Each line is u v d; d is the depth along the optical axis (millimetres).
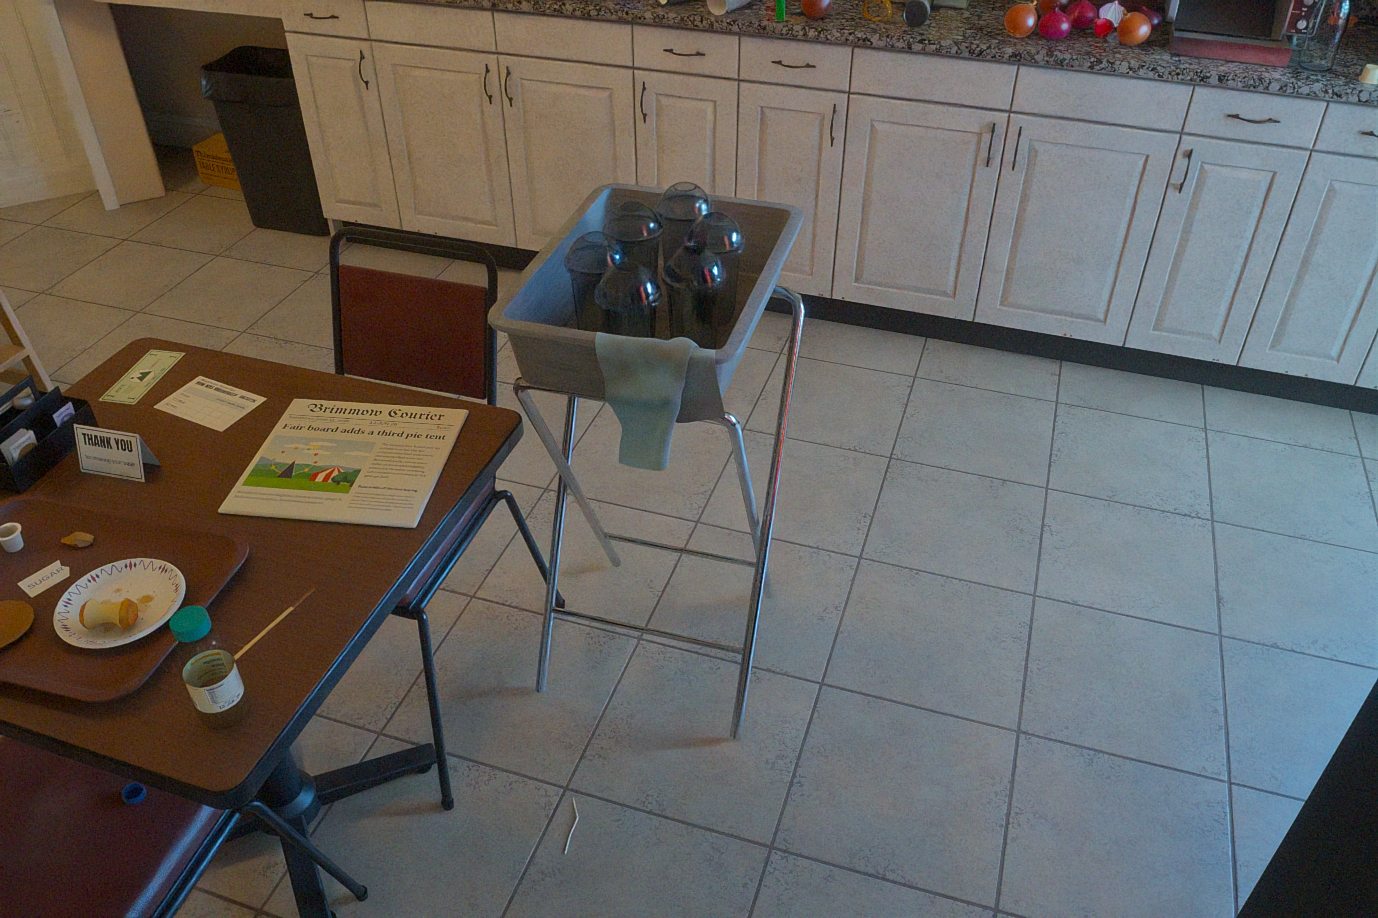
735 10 2915
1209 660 2309
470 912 1857
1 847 1433
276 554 1474
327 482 1584
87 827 1460
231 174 4125
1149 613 2418
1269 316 2879
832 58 2846
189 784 1185
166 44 4242
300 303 3485
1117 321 3025
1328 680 2263
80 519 1515
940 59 2761
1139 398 3079
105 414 1730
